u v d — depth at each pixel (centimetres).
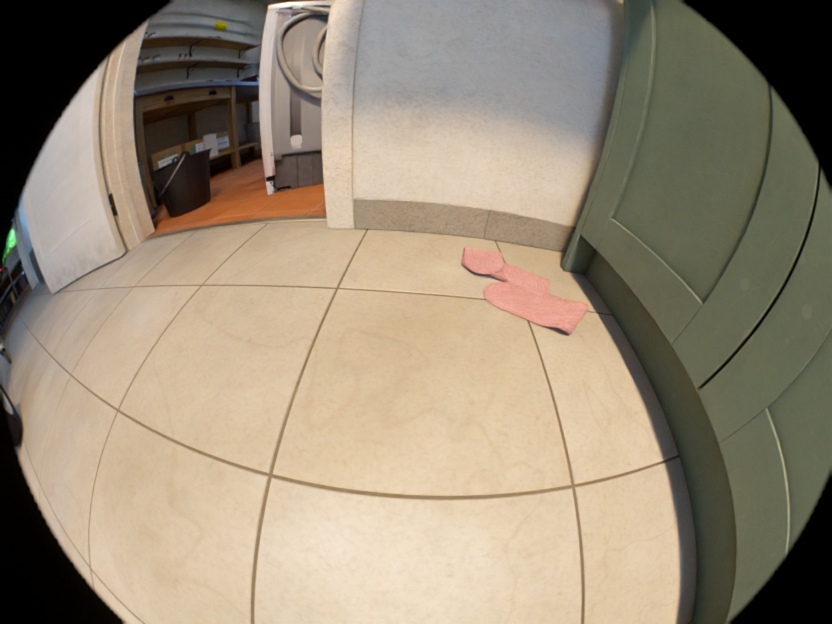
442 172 47.8
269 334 32.1
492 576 14.8
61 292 32.0
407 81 32.9
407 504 19.6
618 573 12.8
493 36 23.8
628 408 28.0
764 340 9.6
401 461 22.6
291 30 33.5
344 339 32.9
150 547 8.4
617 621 7.9
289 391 26.5
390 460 22.6
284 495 18.4
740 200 10.4
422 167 47.1
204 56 69.3
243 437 21.6
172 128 98.5
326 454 22.1
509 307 39.8
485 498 20.5
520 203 52.0
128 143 29.3
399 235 56.0
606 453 23.5
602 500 19.5
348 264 45.9
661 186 22.7
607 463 22.6
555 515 18.9
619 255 33.8
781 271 6.8
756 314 10.7
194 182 67.9
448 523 18.6
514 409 27.6
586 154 40.9
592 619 9.2
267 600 10.2
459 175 48.2
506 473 22.3
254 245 50.3
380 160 45.8
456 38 25.0
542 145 41.3
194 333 30.4
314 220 60.8
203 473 17.5
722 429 13.3
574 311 38.0
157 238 57.3
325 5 30.0
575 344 36.0
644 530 15.8
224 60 88.9
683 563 10.4
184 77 69.4
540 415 27.2
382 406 26.7
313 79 55.2
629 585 11.2
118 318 29.6
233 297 36.9
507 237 58.0
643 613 7.3
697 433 19.9
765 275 9.1
